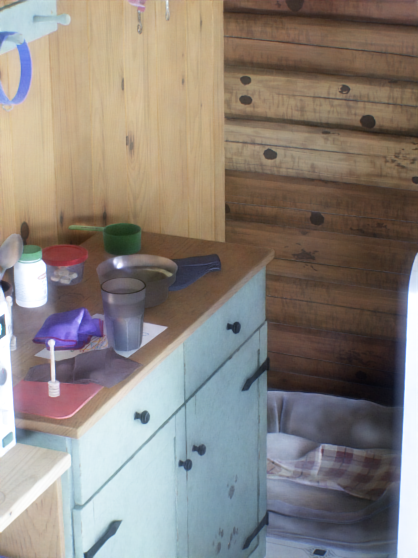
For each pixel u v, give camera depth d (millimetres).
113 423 2931
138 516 3112
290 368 4643
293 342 4607
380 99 4241
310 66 4293
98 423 2870
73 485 2845
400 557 3036
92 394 2888
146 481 3127
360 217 4386
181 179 4213
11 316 3134
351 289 4483
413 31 4148
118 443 2965
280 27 4287
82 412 2825
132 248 3574
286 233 4497
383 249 4391
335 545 3972
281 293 4566
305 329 4591
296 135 4380
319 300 4526
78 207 3667
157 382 3101
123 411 2967
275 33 4298
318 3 4217
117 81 3769
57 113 3507
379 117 4260
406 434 2939
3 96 3121
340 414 4409
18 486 2560
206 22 4229
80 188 3663
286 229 4500
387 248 4386
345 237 4434
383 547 3929
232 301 3431
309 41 4267
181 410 3236
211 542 3523
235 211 4533
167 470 3222
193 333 3244
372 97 4249
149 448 3105
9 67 3280
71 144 3591
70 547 2880
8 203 3355
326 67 4275
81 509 2850
